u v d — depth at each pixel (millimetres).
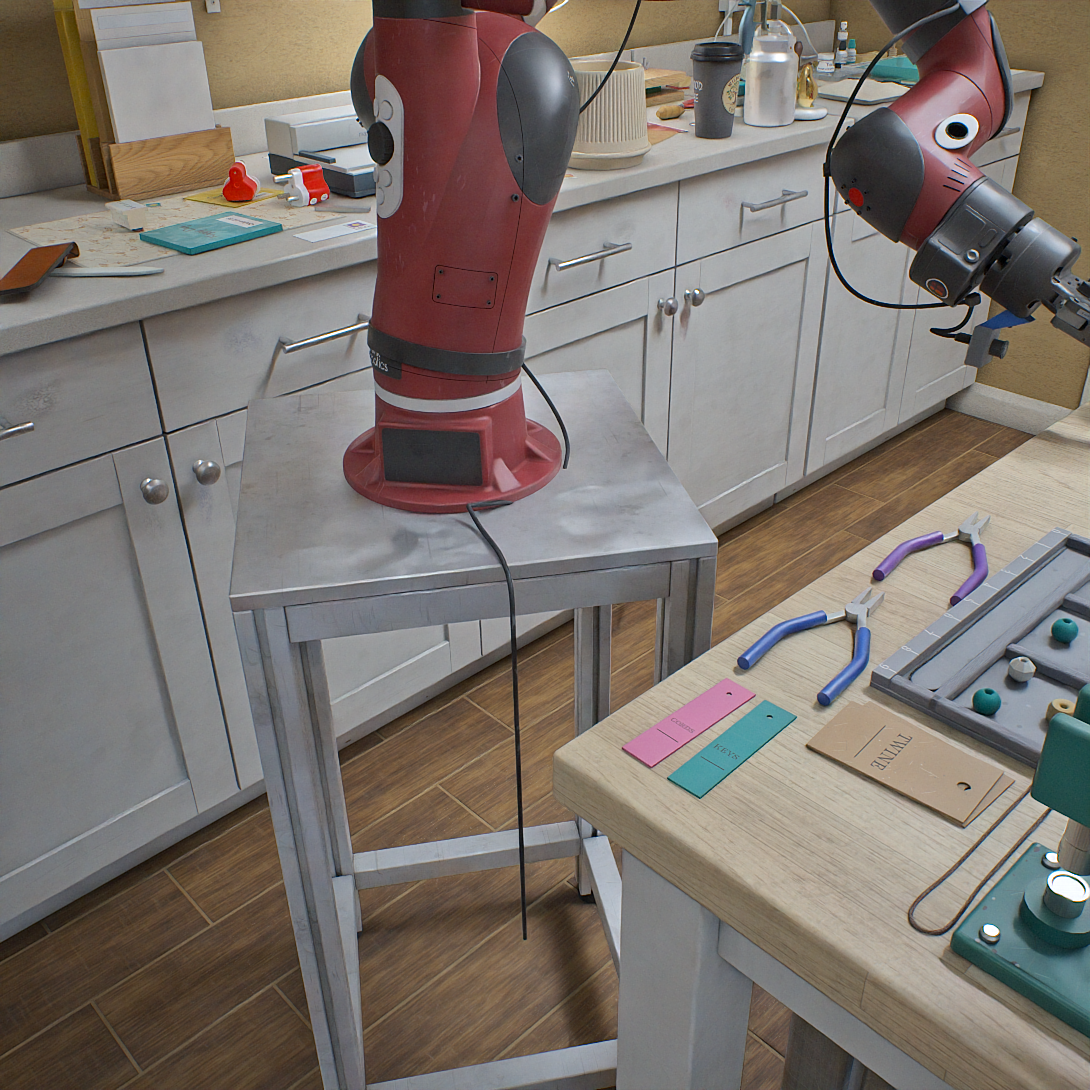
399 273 927
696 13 2678
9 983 1552
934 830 556
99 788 1554
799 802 574
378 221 927
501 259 911
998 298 965
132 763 1578
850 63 2749
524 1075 1268
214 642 1591
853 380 2625
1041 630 695
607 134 1787
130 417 1376
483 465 981
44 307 1259
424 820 1811
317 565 907
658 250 1955
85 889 1684
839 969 498
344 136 1782
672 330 2070
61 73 1748
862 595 726
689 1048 674
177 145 1703
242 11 1911
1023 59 2711
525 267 933
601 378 1242
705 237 2033
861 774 592
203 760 1656
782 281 2271
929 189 956
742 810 570
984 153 2652
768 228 2158
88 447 1352
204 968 1569
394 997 1522
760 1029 1470
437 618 919
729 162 1964
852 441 2716
